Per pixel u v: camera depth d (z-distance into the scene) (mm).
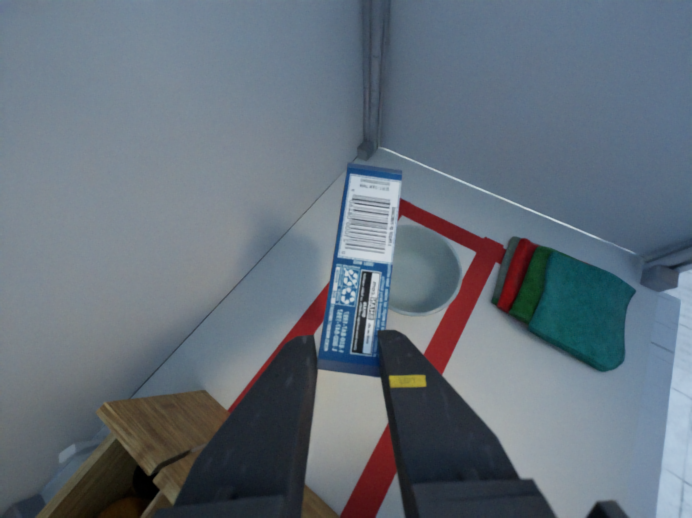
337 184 521
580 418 316
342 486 297
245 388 351
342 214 147
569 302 344
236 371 362
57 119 169
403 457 77
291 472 75
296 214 470
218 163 283
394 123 496
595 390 329
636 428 309
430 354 359
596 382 334
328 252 446
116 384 322
